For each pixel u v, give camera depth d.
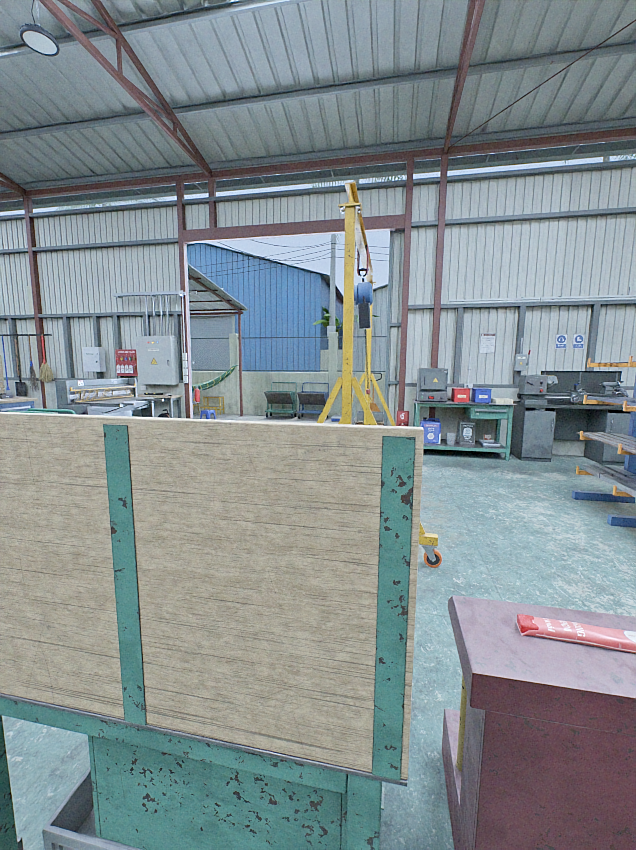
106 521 0.568
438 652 1.752
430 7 3.922
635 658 0.804
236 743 0.576
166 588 0.563
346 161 5.899
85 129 5.722
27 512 0.596
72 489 0.573
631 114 5.057
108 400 5.073
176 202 6.534
